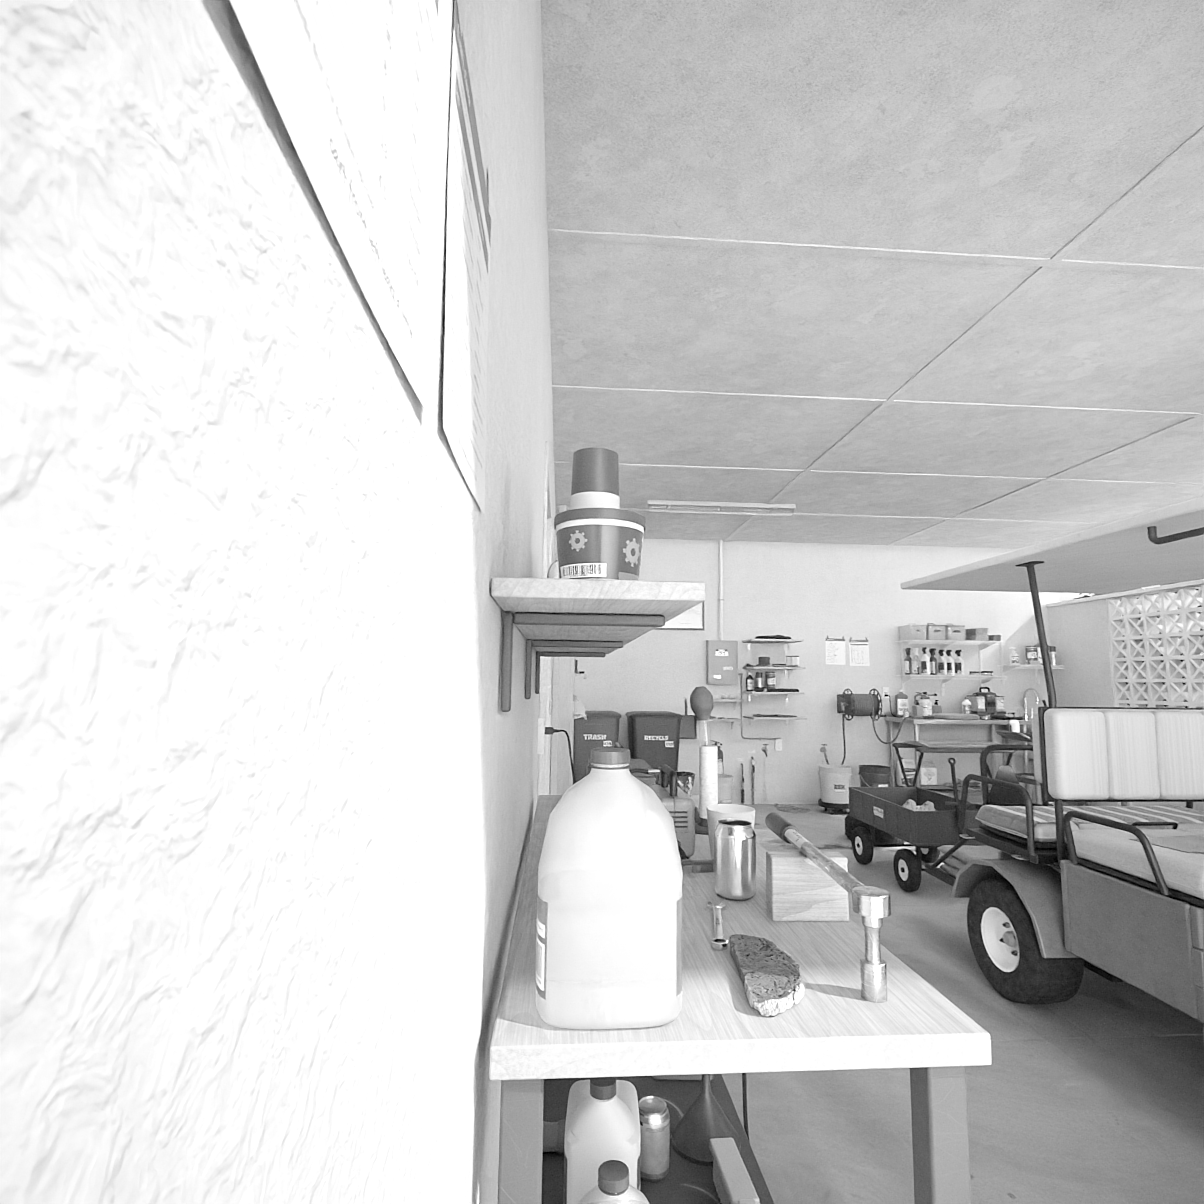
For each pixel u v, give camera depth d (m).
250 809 0.163
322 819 0.213
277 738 0.177
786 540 7.216
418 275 0.320
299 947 0.196
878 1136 1.866
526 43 1.077
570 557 0.733
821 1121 1.927
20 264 0.091
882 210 2.175
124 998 0.116
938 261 2.434
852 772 7.091
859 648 7.242
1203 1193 1.669
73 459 0.102
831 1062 0.648
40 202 0.095
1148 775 2.524
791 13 1.539
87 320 0.104
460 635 0.496
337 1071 0.232
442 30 0.375
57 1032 0.101
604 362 3.234
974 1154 1.799
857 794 4.737
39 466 0.095
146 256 0.118
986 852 3.199
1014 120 1.823
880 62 1.658
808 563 7.306
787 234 2.297
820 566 7.312
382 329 0.262
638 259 2.442
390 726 0.296
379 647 0.275
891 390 3.506
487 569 0.665
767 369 3.287
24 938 0.094
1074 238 2.294
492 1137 0.846
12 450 0.091
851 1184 1.686
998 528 6.554
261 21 0.152
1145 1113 1.980
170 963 0.130
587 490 0.873
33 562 0.095
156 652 0.124
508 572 0.924
